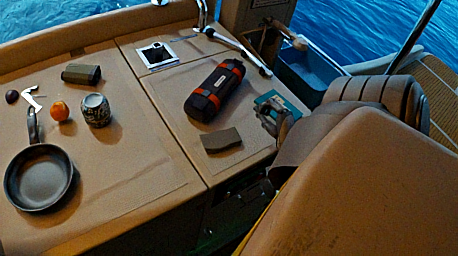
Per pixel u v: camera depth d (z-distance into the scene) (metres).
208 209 0.921
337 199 0.123
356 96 0.259
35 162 0.673
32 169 0.659
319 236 0.110
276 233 0.110
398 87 0.233
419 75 4.705
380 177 0.136
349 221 0.117
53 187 0.642
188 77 1.002
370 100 0.246
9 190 0.583
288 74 1.709
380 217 0.120
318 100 1.685
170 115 0.878
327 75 1.812
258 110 0.803
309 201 0.121
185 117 0.881
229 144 0.815
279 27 1.293
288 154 0.220
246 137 0.872
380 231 0.115
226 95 0.916
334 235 0.111
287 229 0.111
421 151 0.154
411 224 0.119
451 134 3.766
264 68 1.064
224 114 0.918
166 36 1.147
